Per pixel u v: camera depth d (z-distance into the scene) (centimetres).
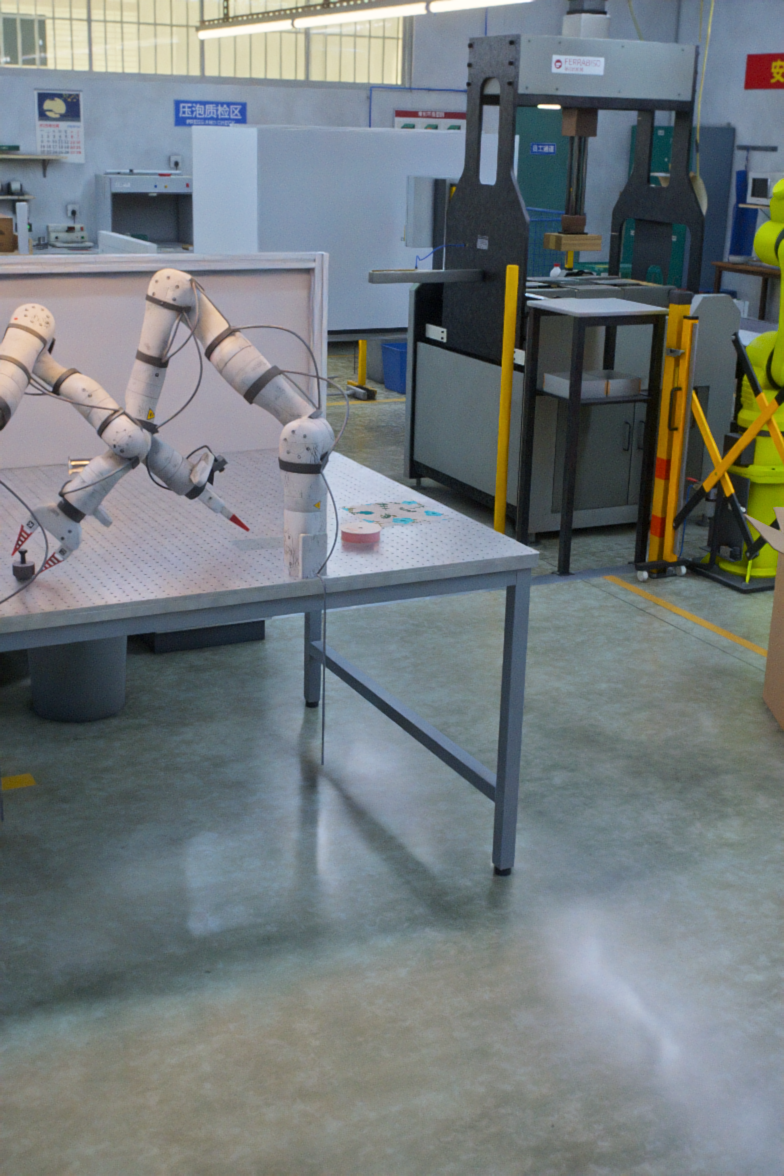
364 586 312.6
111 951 317.8
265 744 425.8
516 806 350.1
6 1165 252.2
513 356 608.8
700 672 493.0
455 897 344.3
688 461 661.8
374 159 740.2
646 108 643.9
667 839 375.7
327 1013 298.0
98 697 436.9
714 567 605.5
